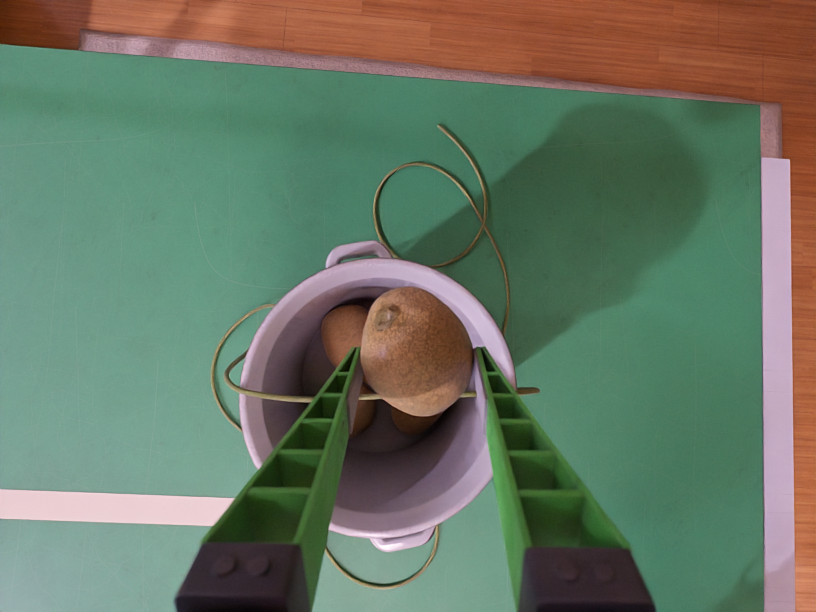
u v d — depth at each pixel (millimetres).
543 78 1270
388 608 407
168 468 403
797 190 1305
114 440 402
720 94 1310
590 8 1304
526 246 436
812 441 1258
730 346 442
